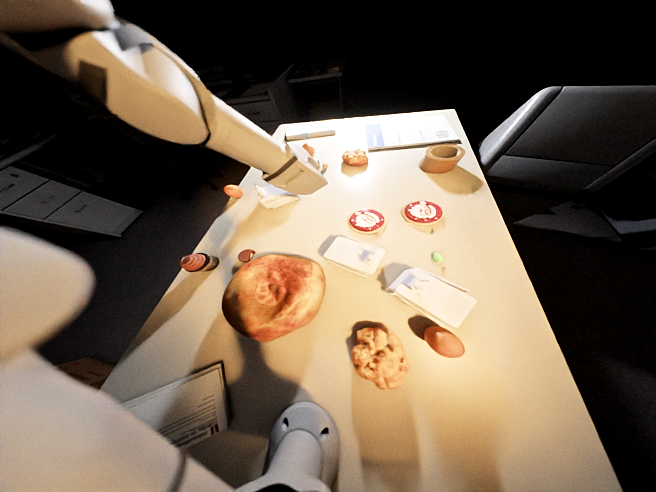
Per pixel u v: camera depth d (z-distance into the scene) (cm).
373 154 49.5
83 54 8.7
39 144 108.1
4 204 99.9
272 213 42.2
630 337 70.0
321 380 23.1
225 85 122.5
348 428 20.3
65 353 100.4
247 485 14.6
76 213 125.4
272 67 125.4
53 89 131.9
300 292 25.8
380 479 18.0
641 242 77.2
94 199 133.0
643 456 54.7
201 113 13.8
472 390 20.6
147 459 6.4
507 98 183.5
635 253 86.3
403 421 20.0
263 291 29.5
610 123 35.6
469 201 35.7
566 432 17.9
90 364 91.1
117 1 278.1
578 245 92.3
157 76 10.8
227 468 20.0
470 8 249.5
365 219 35.0
